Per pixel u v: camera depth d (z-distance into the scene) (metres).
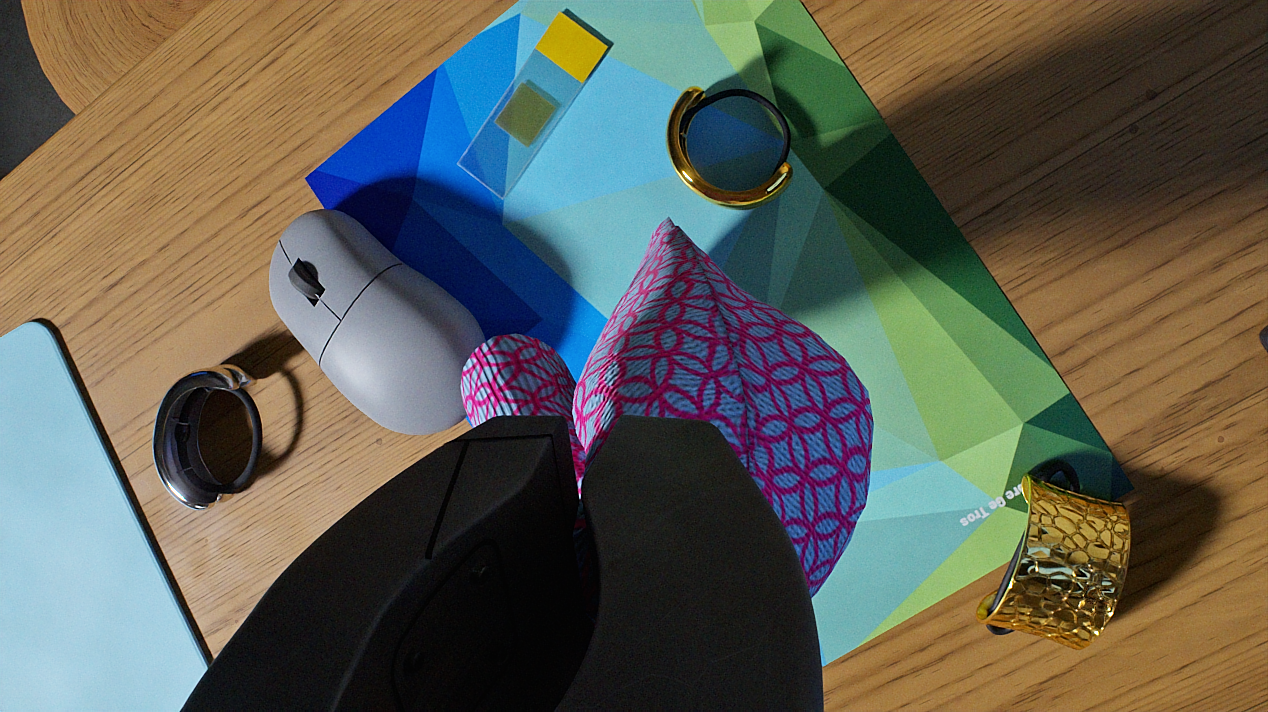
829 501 0.186
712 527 0.109
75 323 0.408
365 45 0.366
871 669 0.354
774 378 0.189
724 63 0.339
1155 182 0.315
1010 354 0.330
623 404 0.166
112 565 0.415
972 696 0.348
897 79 0.328
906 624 0.349
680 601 0.096
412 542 0.109
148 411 0.405
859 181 0.334
